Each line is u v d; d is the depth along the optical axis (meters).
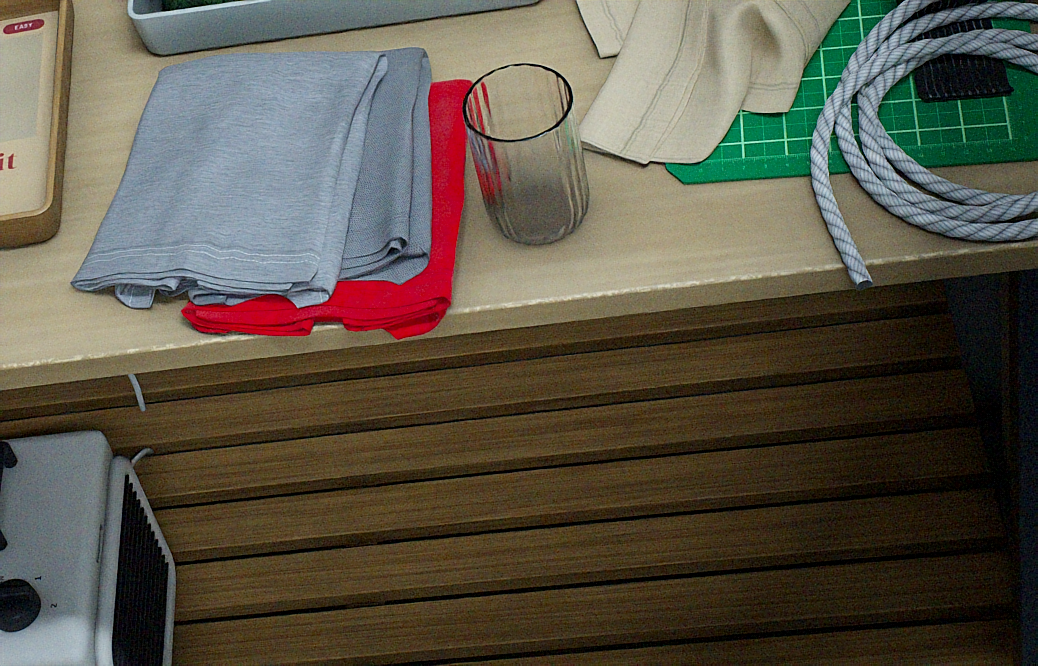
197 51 1.601
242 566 2.046
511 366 2.128
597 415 2.067
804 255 1.351
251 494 2.113
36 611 1.772
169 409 2.190
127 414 2.198
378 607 1.983
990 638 1.835
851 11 1.473
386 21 1.565
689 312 2.123
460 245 1.419
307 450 2.117
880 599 1.879
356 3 1.552
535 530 1.999
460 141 1.448
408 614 1.972
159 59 1.604
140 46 1.619
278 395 2.170
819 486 1.964
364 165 1.455
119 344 1.430
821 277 1.347
